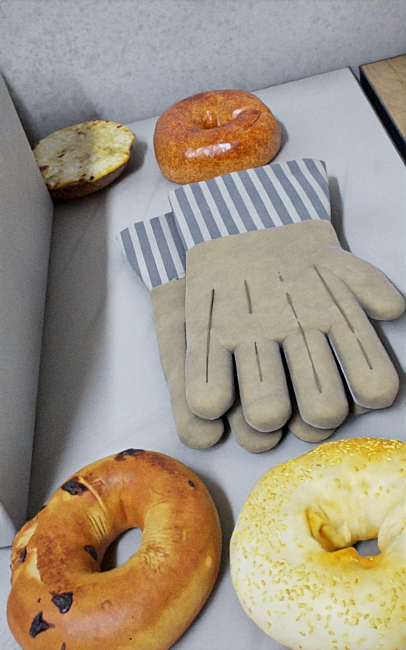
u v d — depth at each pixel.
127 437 0.492
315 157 0.677
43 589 0.380
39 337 0.565
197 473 0.459
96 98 0.789
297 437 0.449
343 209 0.614
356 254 0.570
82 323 0.584
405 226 0.581
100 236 0.664
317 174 0.601
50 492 0.474
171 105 0.799
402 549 0.349
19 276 0.551
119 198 0.701
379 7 0.755
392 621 0.333
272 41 0.767
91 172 0.697
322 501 0.381
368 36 0.771
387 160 0.649
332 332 0.474
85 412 0.516
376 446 0.394
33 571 0.391
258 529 0.373
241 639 0.380
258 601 0.358
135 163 0.740
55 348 0.571
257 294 0.509
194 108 0.710
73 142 0.744
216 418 0.457
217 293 0.523
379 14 0.759
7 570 0.440
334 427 0.438
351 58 0.784
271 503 0.382
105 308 0.591
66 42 0.753
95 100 0.790
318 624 0.341
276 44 0.770
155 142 0.701
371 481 0.383
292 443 0.459
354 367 0.450
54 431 0.510
